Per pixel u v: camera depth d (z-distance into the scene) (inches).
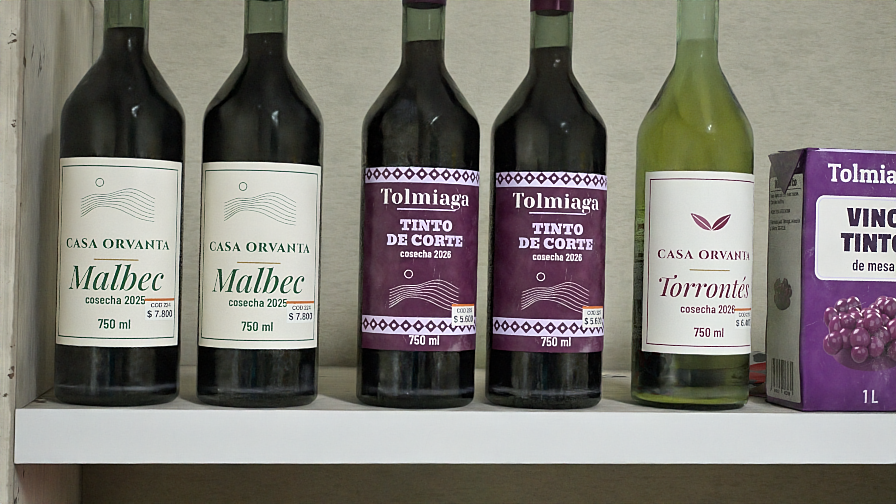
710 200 33.68
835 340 34.22
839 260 34.23
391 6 45.31
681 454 32.89
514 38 45.92
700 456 32.96
